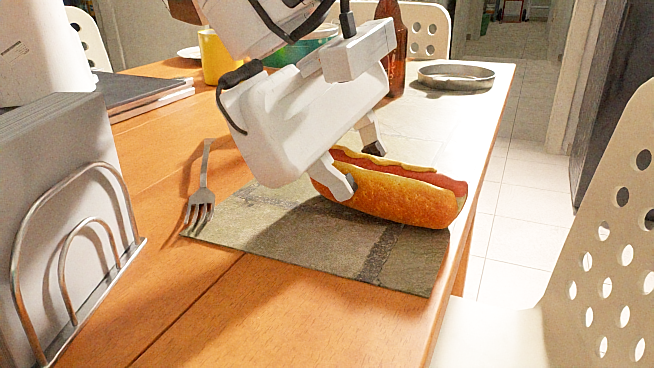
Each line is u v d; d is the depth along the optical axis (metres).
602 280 0.549
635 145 0.516
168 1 0.407
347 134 0.612
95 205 0.321
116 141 0.604
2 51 0.600
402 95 0.787
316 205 0.434
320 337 0.284
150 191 0.470
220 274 0.343
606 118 1.682
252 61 0.349
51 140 0.274
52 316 0.277
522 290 1.460
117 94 0.676
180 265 0.354
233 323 0.296
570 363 0.564
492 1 7.916
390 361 0.266
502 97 0.777
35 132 0.260
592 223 0.576
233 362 0.267
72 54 0.660
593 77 1.960
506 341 0.662
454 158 0.534
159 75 0.962
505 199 2.017
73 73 0.659
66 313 0.291
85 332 0.290
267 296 0.320
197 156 0.554
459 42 4.500
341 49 0.318
